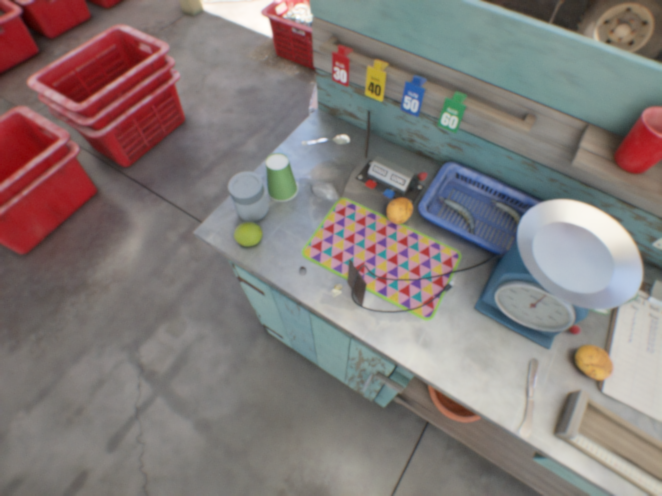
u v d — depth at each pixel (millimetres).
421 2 790
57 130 1738
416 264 940
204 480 1389
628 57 659
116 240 1906
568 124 810
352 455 1442
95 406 1509
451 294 905
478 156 1013
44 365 1585
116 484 1373
